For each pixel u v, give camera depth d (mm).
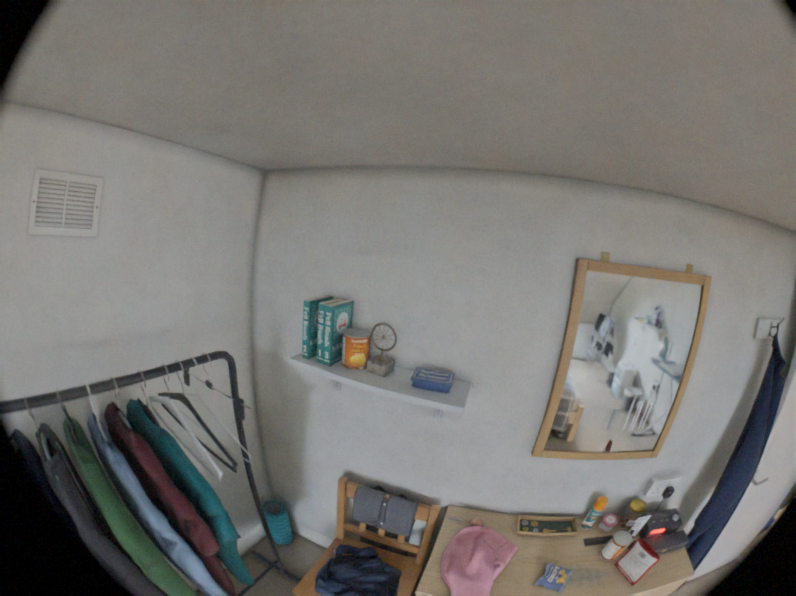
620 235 724
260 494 1072
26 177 200
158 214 667
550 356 783
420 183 903
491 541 641
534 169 751
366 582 560
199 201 819
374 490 874
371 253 950
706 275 622
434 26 261
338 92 441
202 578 219
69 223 366
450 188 875
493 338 835
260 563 780
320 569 622
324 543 1050
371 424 954
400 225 921
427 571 523
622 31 189
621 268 702
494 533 686
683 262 654
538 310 798
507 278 825
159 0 142
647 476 637
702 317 605
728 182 413
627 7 153
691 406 611
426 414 894
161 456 397
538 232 799
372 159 863
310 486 1060
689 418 608
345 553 722
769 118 157
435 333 887
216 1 182
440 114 504
